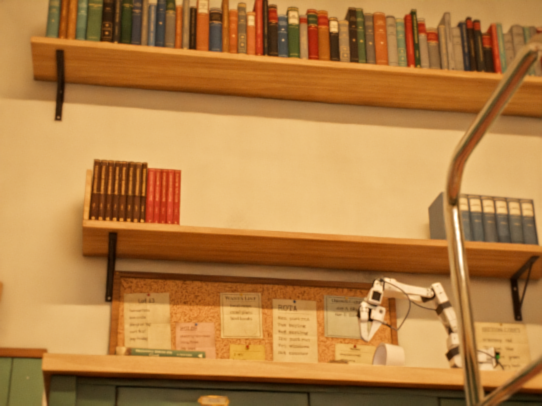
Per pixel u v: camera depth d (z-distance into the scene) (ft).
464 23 12.008
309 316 10.842
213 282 10.844
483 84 11.726
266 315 10.778
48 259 10.717
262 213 11.319
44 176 11.108
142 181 10.482
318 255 10.818
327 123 11.938
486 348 11.038
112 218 10.261
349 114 12.036
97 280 10.700
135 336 10.464
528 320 11.261
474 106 12.151
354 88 11.766
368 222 11.472
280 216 11.337
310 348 10.693
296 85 11.697
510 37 12.002
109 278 10.527
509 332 11.158
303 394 8.267
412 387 8.435
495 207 11.148
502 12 13.013
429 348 10.945
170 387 8.145
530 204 11.234
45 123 11.380
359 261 10.973
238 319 10.705
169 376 8.106
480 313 11.209
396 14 12.754
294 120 11.888
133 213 10.322
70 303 10.552
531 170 12.087
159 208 10.386
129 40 11.222
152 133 11.532
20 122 11.338
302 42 11.513
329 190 11.568
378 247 10.642
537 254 10.837
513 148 12.179
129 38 11.232
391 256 10.857
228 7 11.608
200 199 11.276
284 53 11.433
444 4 12.930
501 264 11.075
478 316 11.190
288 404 8.213
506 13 13.015
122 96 11.673
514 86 4.448
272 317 10.779
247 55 11.259
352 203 11.543
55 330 10.410
